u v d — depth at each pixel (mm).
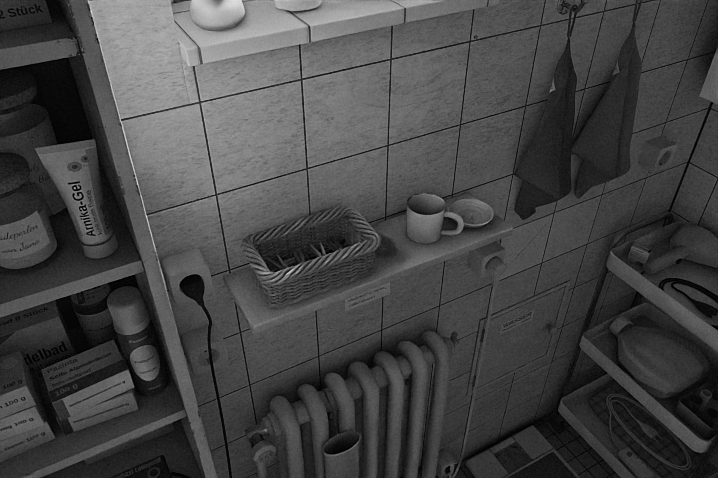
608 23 1138
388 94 979
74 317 914
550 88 1159
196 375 1118
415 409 1357
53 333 815
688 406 1516
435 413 1414
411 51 954
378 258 1049
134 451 1051
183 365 756
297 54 861
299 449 1207
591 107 1252
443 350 1305
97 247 639
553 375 1895
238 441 1291
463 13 962
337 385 1223
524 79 1111
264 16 847
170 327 712
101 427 788
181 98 813
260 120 890
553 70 1136
